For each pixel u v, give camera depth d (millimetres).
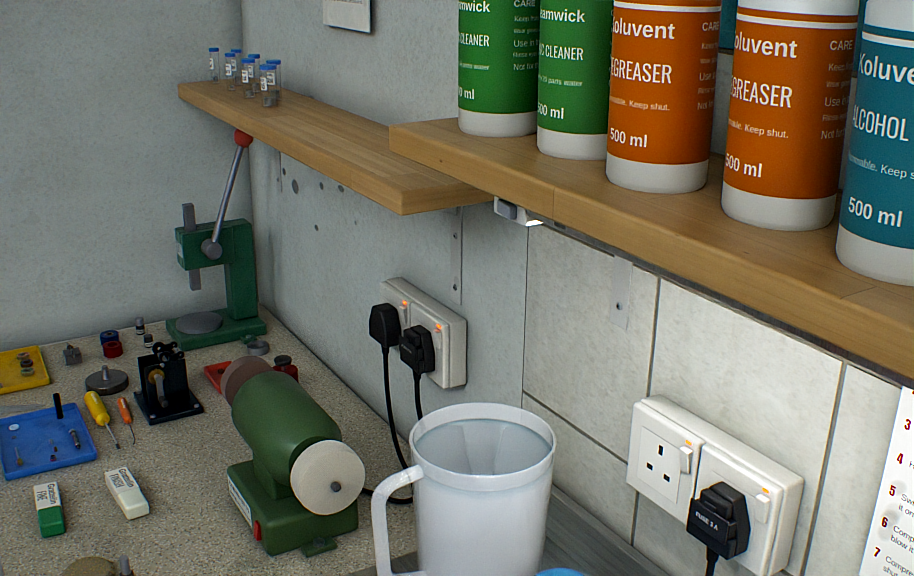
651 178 598
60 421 1346
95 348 1596
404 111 1158
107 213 1616
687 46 566
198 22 1595
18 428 1322
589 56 657
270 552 1057
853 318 424
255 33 1584
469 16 734
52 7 1459
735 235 520
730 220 547
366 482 1217
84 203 1589
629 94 589
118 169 1603
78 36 1496
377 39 1187
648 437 800
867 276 457
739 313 728
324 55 1342
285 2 1440
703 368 774
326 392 1455
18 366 1517
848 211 462
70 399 1417
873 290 439
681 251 521
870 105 436
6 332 1583
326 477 978
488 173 683
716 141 715
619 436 892
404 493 1193
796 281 453
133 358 1561
